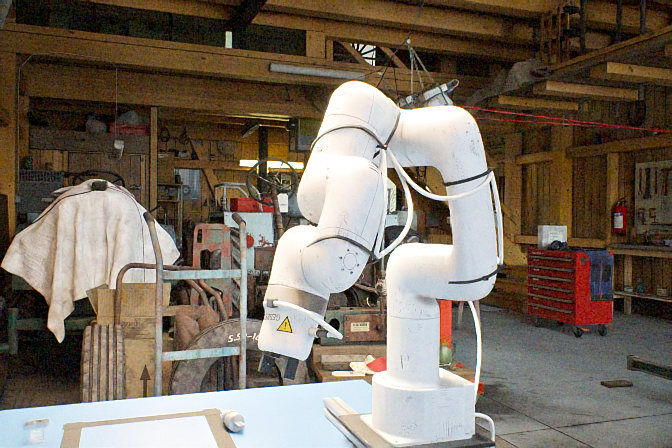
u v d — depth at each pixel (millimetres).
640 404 3917
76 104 8347
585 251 6089
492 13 7505
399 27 7318
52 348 5353
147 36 8528
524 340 5951
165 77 7990
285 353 706
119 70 7786
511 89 6335
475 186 798
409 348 892
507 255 8780
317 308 723
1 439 969
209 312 3133
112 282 3540
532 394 4097
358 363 2794
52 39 6470
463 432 891
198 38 10349
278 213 4374
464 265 818
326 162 759
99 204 3621
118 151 5888
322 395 1222
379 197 733
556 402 3926
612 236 8096
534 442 3211
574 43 8023
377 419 904
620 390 4234
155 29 10103
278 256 747
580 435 3329
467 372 2804
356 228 705
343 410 1031
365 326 3202
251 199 5816
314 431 1015
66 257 3559
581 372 4720
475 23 7489
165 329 3343
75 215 3566
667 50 4677
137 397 3070
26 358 4972
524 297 7926
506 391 4159
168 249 3913
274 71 7277
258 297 4730
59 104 8856
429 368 896
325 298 736
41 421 958
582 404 3893
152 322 3109
